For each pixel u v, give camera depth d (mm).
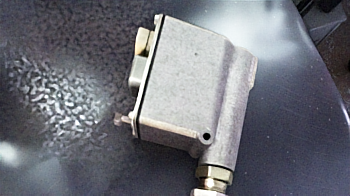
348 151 211
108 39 174
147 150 175
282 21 208
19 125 159
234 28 198
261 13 204
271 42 204
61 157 164
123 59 175
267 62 201
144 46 151
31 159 159
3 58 160
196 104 144
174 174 178
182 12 189
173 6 188
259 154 194
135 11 181
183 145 164
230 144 153
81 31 172
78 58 169
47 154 162
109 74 173
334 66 848
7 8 162
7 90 158
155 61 141
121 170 171
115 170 170
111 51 175
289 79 203
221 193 154
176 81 142
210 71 147
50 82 165
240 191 186
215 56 148
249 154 191
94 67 171
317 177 201
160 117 139
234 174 187
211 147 153
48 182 161
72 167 165
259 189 190
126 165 172
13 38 162
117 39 176
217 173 150
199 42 147
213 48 148
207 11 194
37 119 161
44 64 165
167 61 142
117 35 177
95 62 172
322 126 207
